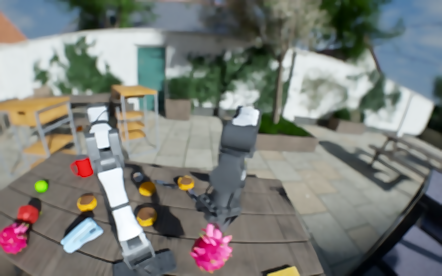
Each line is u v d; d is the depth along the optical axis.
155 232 0.540
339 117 4.688
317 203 1.735
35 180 0.614
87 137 0.359
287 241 0.553
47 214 0.474
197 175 0.903
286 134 3.070
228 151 0.321
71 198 0.588
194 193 0.746
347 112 4.778
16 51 3.138
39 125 1.114
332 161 2.814
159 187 0.771
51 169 0.725
